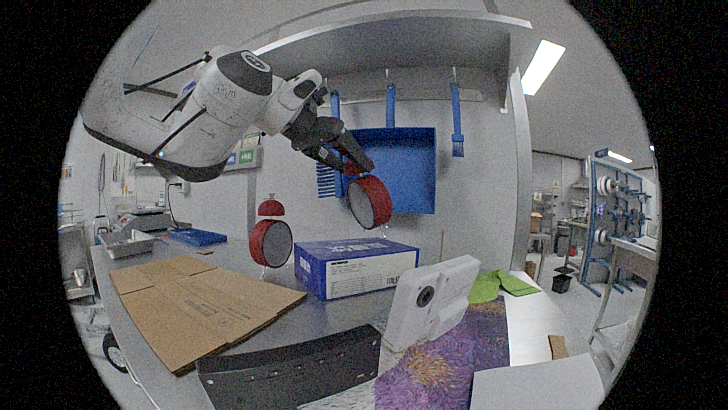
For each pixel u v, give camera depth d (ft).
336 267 1.289
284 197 2.574
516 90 1.619
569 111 6.386
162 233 2.764
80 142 2.519
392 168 1.970
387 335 0.789
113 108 0.343
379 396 0.562
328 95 2.290
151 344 0.527
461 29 1.201
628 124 3.719
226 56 0.590
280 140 2.542
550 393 0.342
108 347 1.542
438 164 1.986
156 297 0.893
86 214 3.534
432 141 1.873
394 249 1.568
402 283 0.731
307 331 0.943
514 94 1.634
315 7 3.767
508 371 0.533
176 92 6.703
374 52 1.742
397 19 1.227
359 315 1.127
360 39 1.537
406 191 1.913
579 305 5.061
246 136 2.710
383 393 0.575
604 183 5.396
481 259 1.916
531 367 0.500
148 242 1.680
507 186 1.780
